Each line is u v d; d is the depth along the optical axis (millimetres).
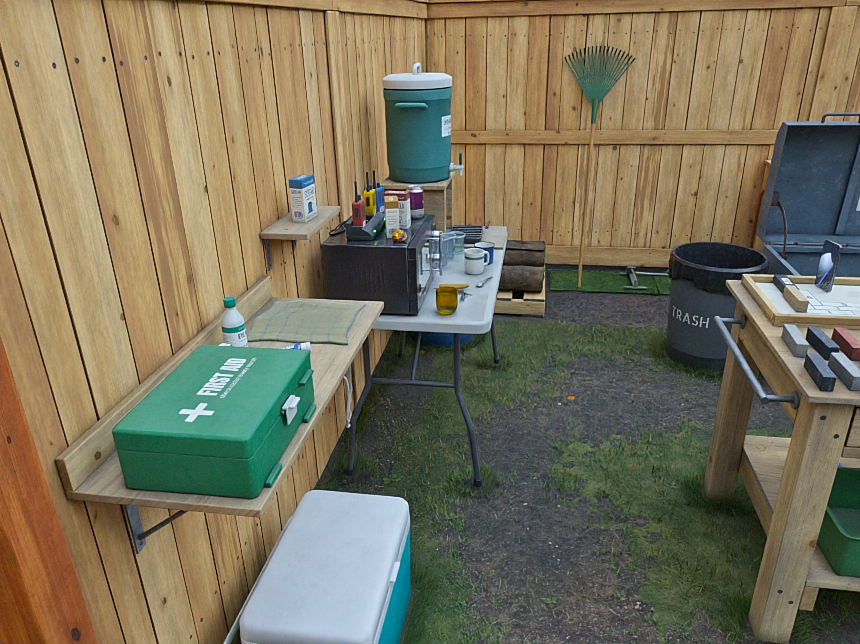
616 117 4485
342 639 1542
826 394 1565
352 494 2015
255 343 1709
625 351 3667
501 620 2020
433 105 2853
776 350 1783
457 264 2833
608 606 2061
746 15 4125
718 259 3566
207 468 1119
